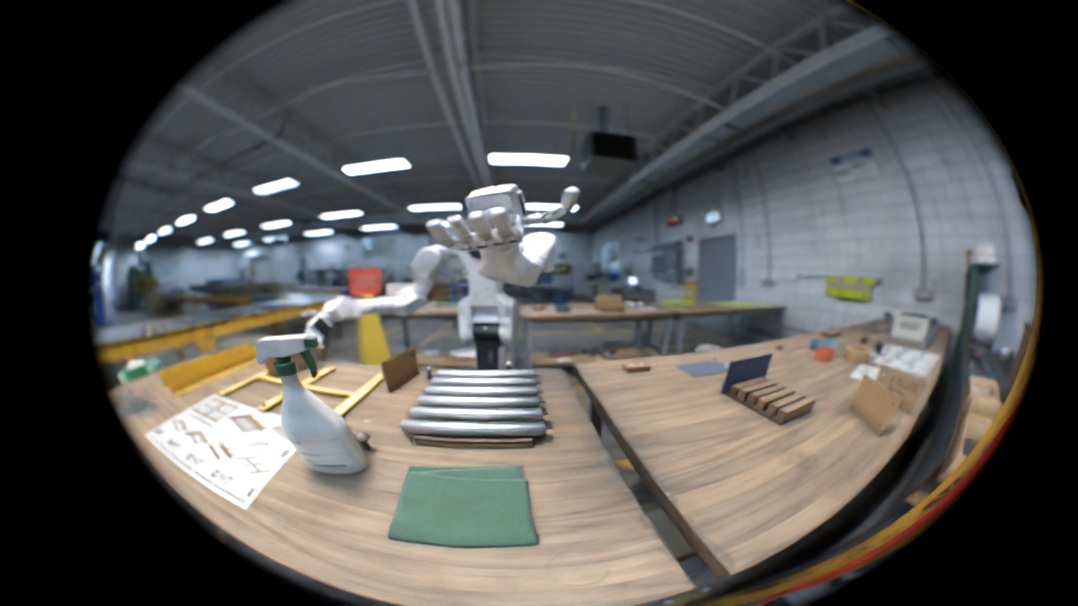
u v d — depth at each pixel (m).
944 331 0.530
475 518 0.175
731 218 3.576
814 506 0.103
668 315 2.309
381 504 0.162
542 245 0.855
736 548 0.084
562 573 0.089
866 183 1.301
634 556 0.112
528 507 0.206
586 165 3.319
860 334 0.892
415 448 0.316
